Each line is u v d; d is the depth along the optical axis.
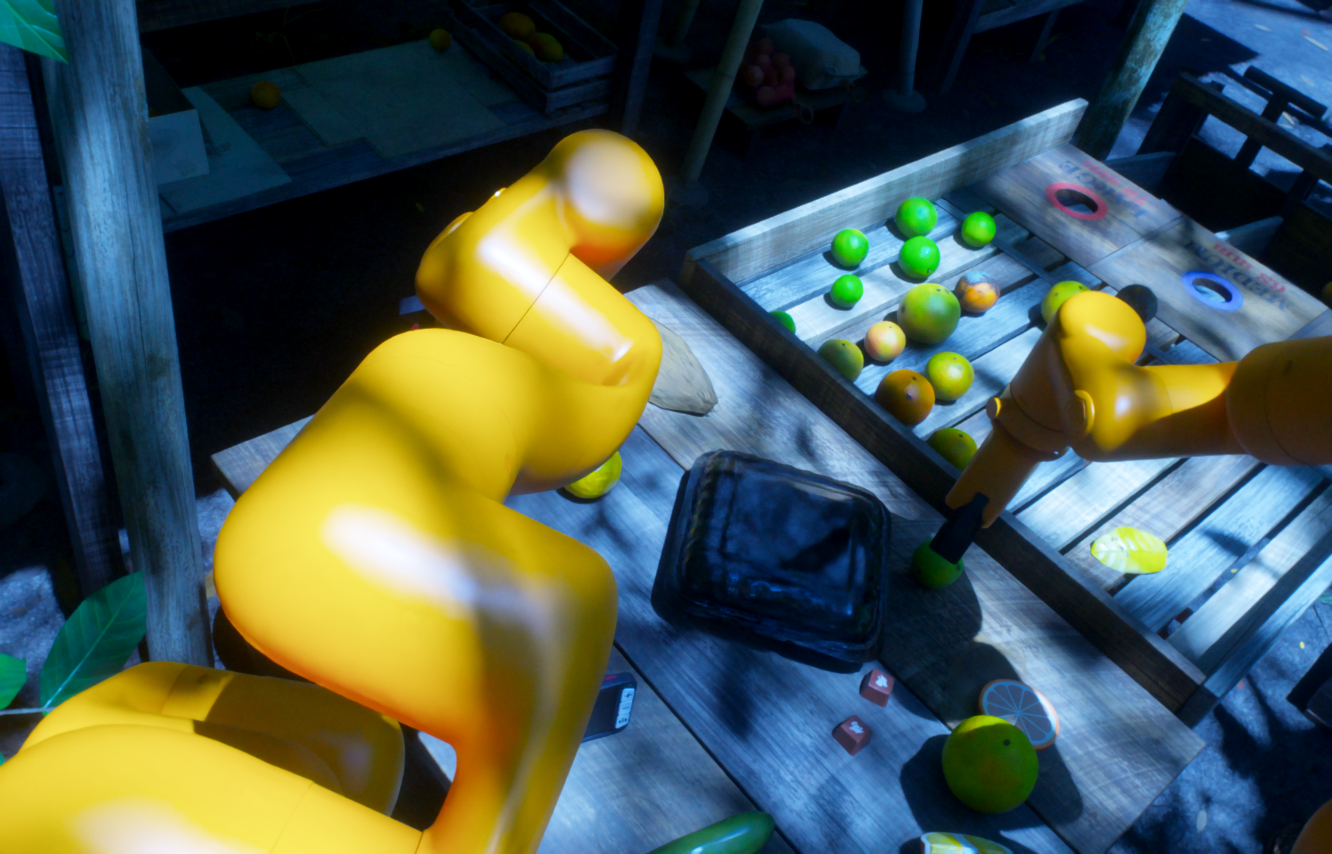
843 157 3.516
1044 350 0.998
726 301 1.494
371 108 2.730
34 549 2.058
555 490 1.255
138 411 1.244
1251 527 1.456
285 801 0.382
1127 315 0.979
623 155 0.664
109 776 0.366
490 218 0.624
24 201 1.128
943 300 1.550
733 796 1.038
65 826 0.354
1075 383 0.946
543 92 2.802
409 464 0.419
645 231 0.663
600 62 2.842
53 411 1.305
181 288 2.593
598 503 1.253
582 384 0.551
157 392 1.238
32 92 1.067
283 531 0.390
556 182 0.647
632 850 0.987
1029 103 3.985
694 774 1.047
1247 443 0.802
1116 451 0.920
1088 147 2.616
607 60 2.854
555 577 0.404
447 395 0.466
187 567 1.446
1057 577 1.250
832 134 3.602
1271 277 1.886
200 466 2.253
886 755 1.098
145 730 0.390
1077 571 1.243
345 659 0.394
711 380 1.430
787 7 4.183
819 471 1.351
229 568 0.397
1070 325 0.969
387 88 2.804
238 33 3.390
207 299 2.583
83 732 0.383
